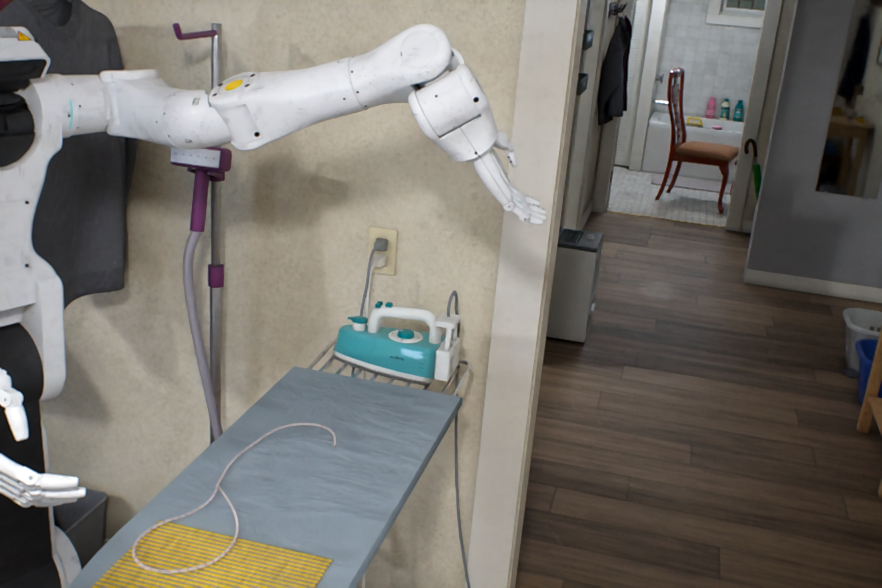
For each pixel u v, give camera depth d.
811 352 4.955
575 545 3.137
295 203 2.351
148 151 2.410
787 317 5.444
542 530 3.205
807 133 5.651
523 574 2.967
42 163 1.524
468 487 2.466
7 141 1.473
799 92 5.596
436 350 2.090
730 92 9.412
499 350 2.311
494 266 2.270
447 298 2.325
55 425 2.748
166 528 1.499
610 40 6.850
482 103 1.342
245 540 1.486
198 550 1.452
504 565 2.488
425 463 1.780
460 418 2.413
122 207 2.302
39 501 0.868
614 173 8.893
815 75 5.547
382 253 2.326
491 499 2.439
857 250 5.776
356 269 2.363
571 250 4.667
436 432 1.878
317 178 2.317
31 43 1.439
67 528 2.776
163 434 2.661
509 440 2.376
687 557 3.123
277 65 2.257
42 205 2.054
